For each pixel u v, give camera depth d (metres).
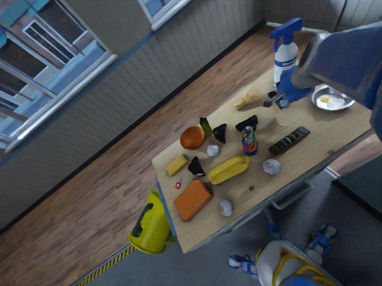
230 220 0.444
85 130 2.175
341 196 0.995
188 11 1.742
